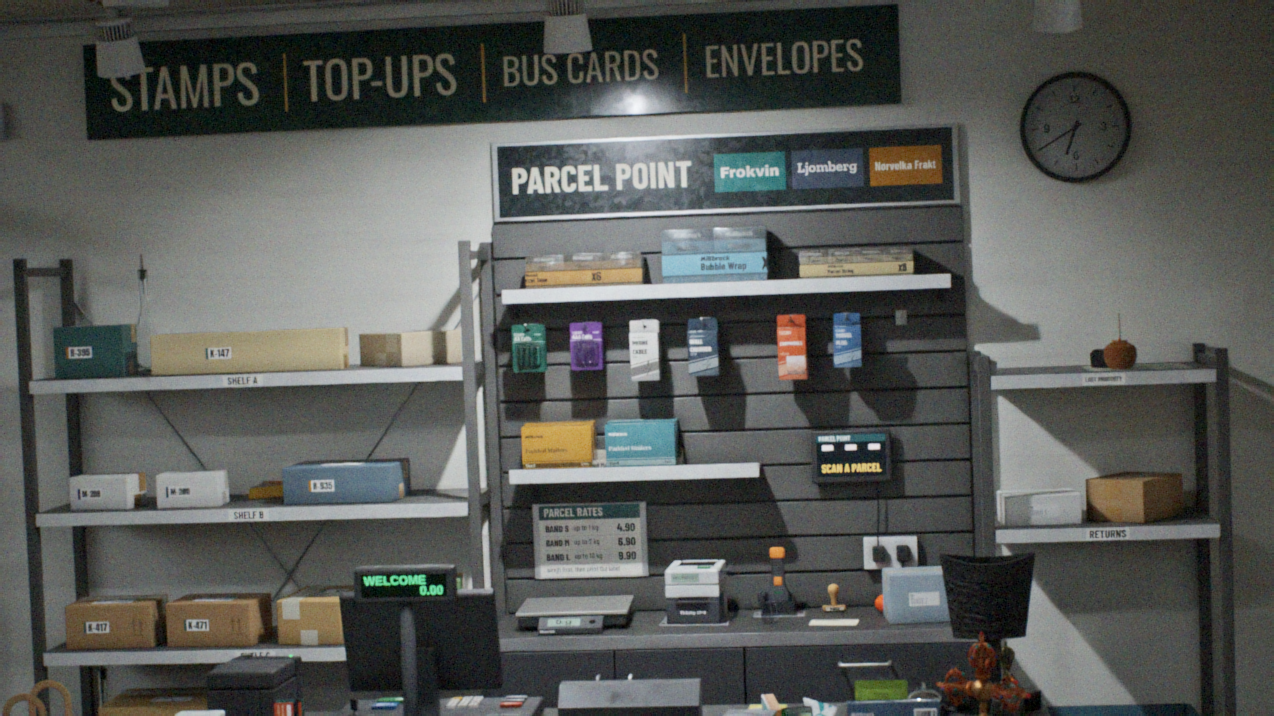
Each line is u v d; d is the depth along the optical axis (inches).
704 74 233.59
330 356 226.87
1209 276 231.22
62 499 244.25
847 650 220.23
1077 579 234.04
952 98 232.89
